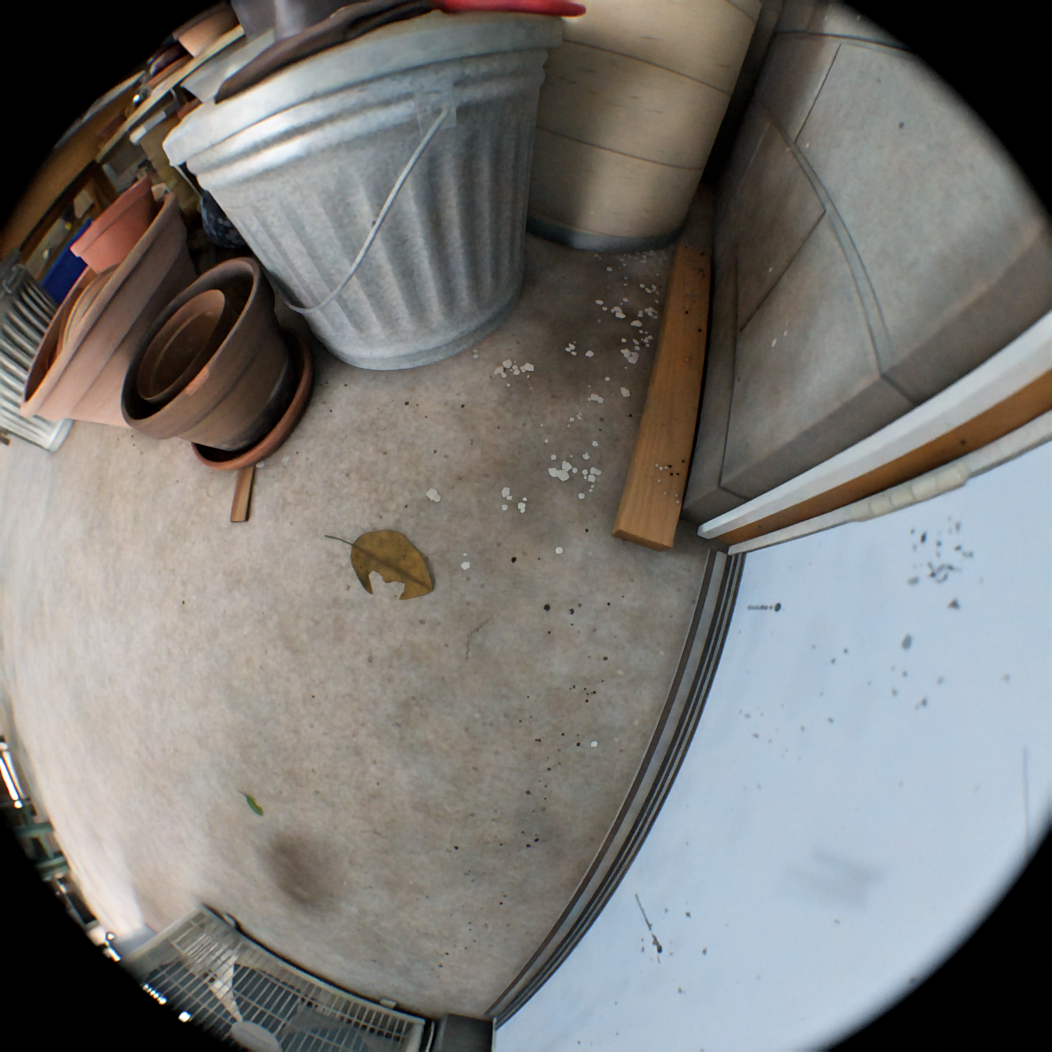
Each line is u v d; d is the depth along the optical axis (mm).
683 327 455
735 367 353
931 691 100
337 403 457
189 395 258
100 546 395
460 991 252
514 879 327
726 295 419
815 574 248
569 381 470
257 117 88
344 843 327
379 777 355
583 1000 160
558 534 425
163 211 199
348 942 271
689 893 189
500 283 414
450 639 397
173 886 231
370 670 385
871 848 81
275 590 400
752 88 305
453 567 414
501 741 373
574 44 177
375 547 414
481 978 266
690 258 495
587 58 196
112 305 194
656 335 494
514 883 325
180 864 260
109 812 247
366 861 323
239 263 301
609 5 103
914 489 146
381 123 142
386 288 323
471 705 381
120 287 190
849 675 172
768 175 281
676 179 386
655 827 302
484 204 277
